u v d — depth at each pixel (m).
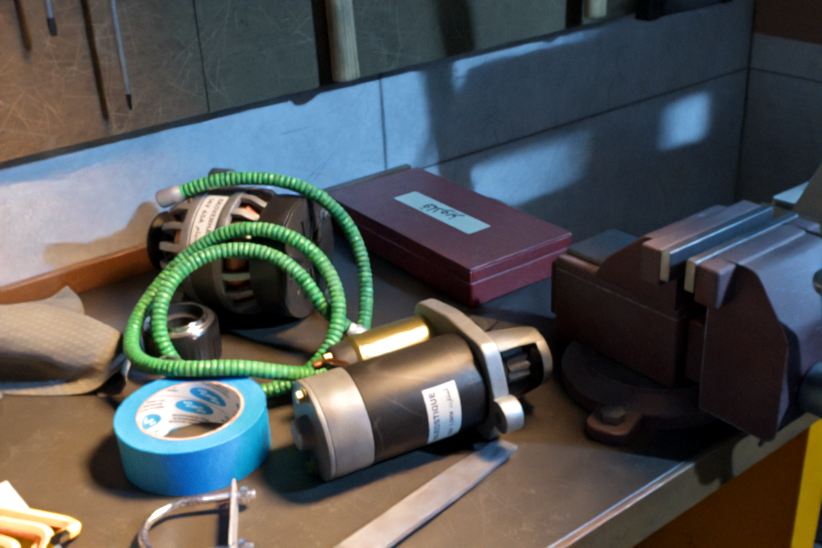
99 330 0.868
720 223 0.756
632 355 0.805
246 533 0.689
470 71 1.304
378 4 1.134
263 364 0.801
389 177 1.191
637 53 1.504
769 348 0.692
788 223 0.751
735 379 0.724
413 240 1.024
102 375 0.868
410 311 0.973
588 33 1.422
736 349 0.715
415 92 1.257
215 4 1.009
